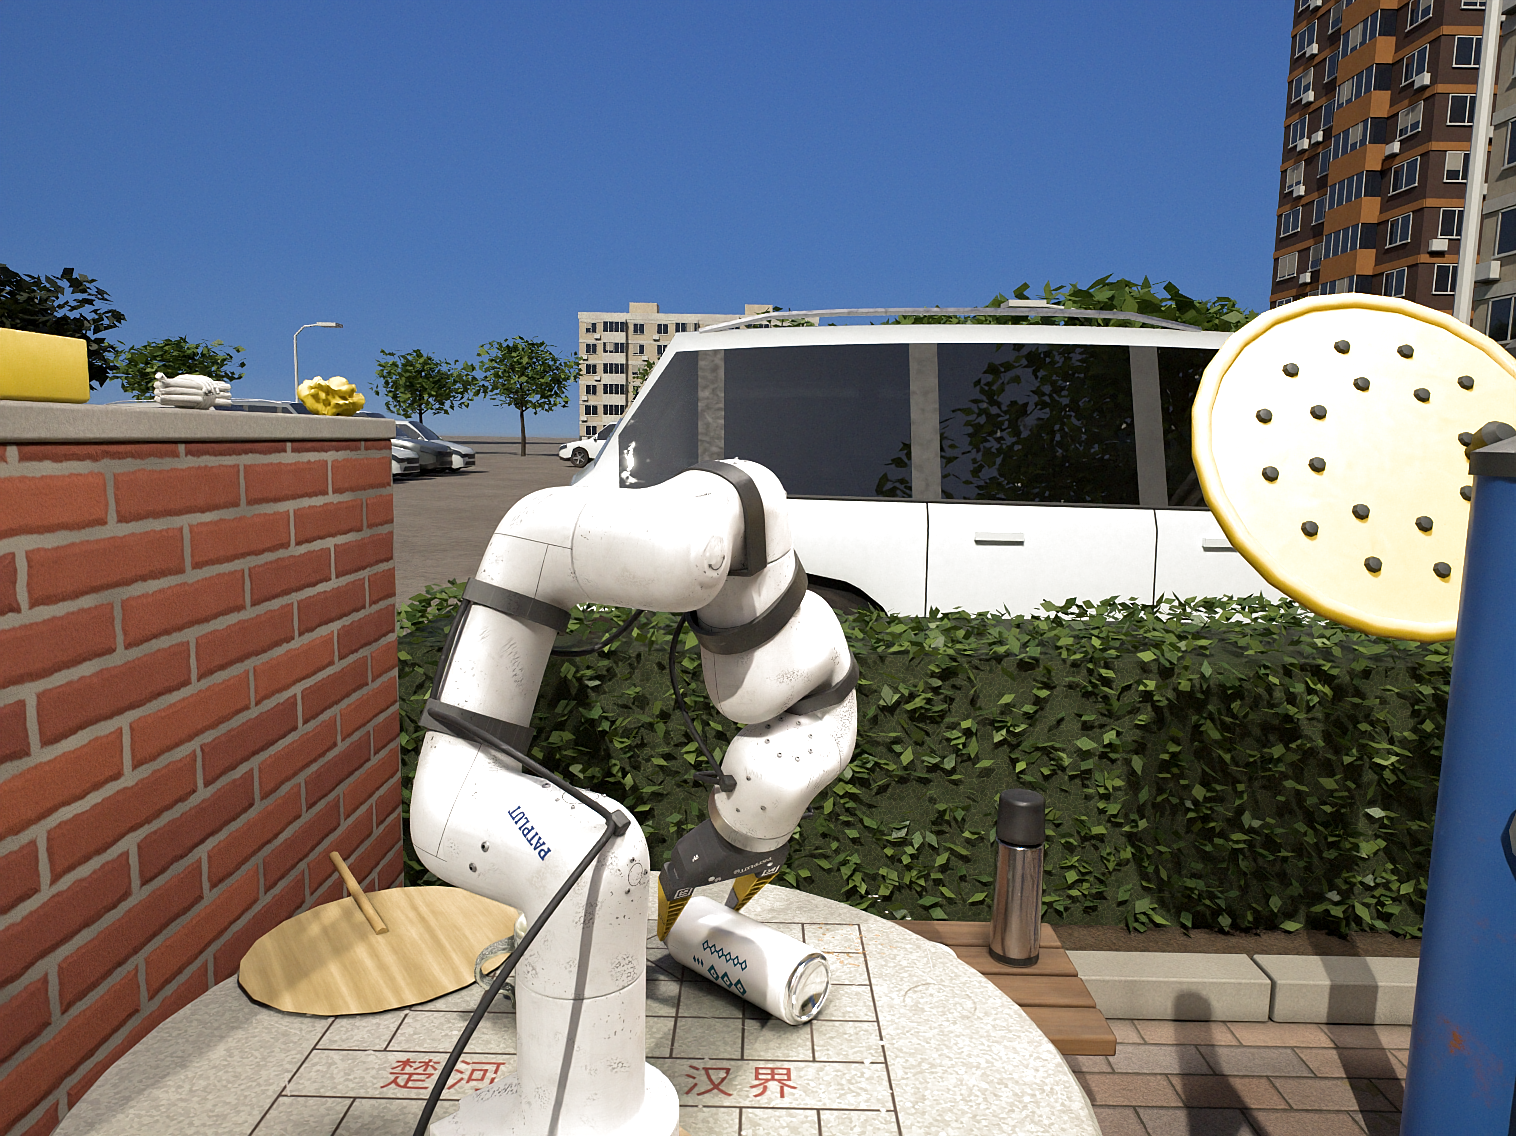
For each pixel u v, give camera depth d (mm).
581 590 667
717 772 792
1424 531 1233
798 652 750
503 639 676
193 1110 763
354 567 1566
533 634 692
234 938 1224
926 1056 847
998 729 2341
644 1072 633
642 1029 624
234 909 1222
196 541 1125
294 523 1361
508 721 680
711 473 682
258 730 1273
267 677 1294
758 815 792
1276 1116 1864
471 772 647
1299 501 1251
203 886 1152
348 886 1123
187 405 1174
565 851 581
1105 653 2317
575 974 584
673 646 808
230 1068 814
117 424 974
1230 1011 2158
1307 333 1341
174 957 1097
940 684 2303
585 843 582
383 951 991
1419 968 706
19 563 855
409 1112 765
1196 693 2337
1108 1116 1857
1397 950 2318
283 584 1333
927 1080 815
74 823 931
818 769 788
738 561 704
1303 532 1237
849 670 807
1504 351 1325
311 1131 742
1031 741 2347
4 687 841
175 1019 879
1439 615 1204
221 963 1195
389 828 1738
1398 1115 1873
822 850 2367
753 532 686
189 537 1111
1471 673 652
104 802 974
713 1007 914
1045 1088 808
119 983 1002
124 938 1008
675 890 879
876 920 1085
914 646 2331
